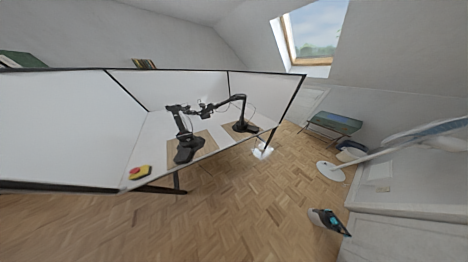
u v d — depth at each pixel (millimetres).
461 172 535
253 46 1415
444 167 609
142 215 799
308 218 808
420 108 955
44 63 933
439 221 473
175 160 527
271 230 743
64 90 452
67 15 855
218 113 1214
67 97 448
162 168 536
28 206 832
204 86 1363
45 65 932
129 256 626
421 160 751
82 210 818
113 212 811
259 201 904
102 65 1127
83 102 506
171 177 1081
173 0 890
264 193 964
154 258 621
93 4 883
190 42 1413
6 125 269
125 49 1142
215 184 1028
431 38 576
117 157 519
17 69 332
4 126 265
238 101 1564
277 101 903
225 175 1117
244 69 2220
